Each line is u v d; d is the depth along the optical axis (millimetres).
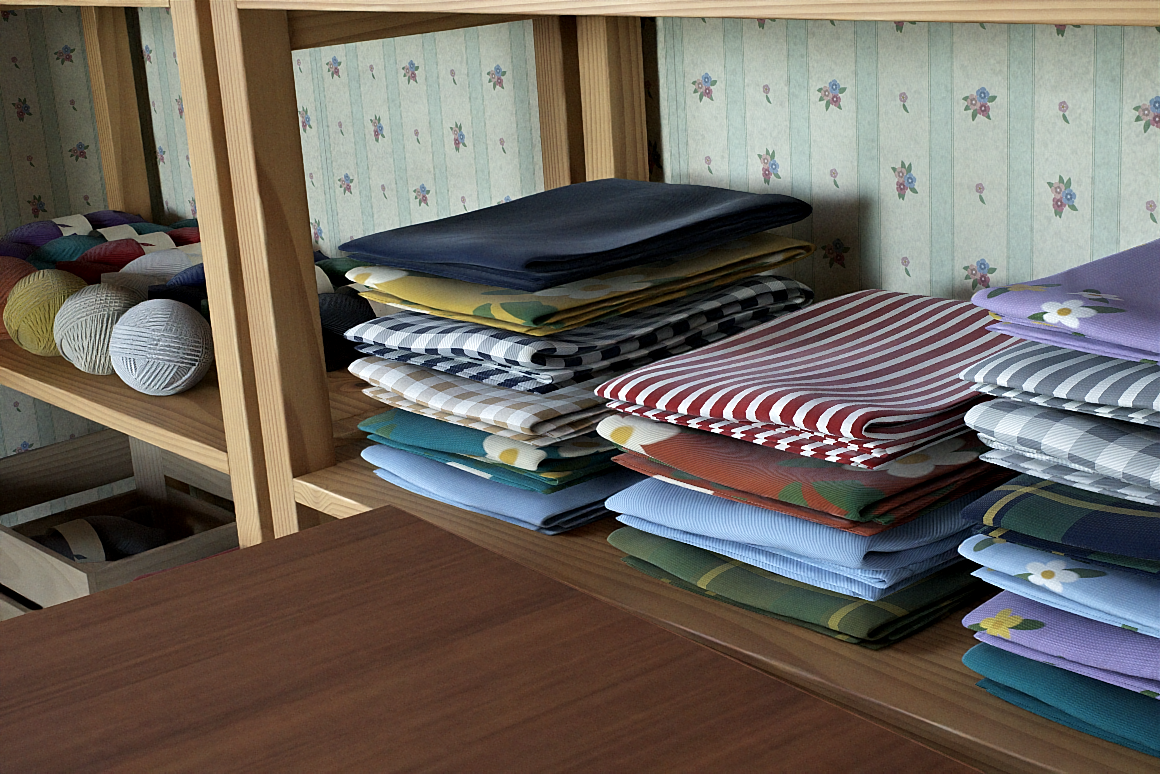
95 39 2033
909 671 892
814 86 1309
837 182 1314
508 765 758
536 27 1440
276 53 1187
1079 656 804
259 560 1013
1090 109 1138
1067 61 1142
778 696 805
